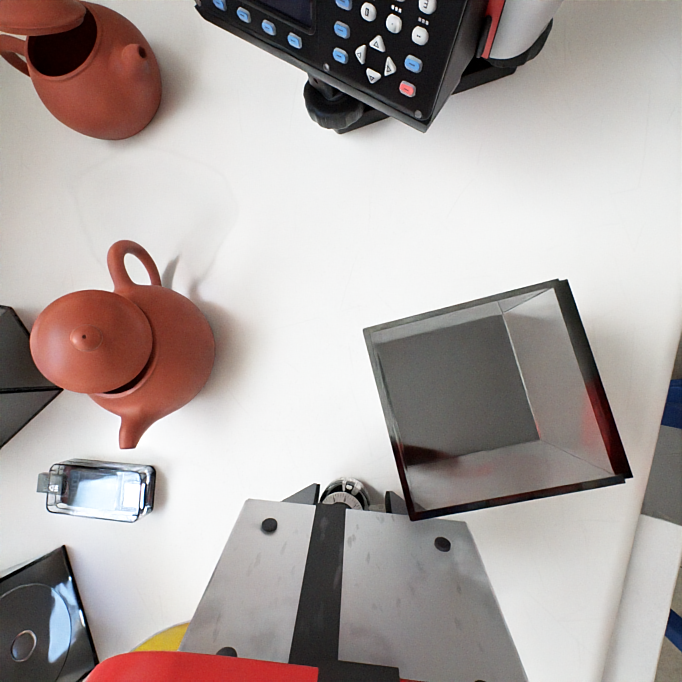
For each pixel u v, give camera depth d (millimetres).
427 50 130
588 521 200
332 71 158
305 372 234
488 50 147
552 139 221
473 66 220
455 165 230
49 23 201
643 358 203
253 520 152
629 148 214
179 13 274
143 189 265
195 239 255
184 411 245
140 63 223
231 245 250
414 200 232
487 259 221
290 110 252
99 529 247
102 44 223
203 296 250
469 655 107
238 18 166
